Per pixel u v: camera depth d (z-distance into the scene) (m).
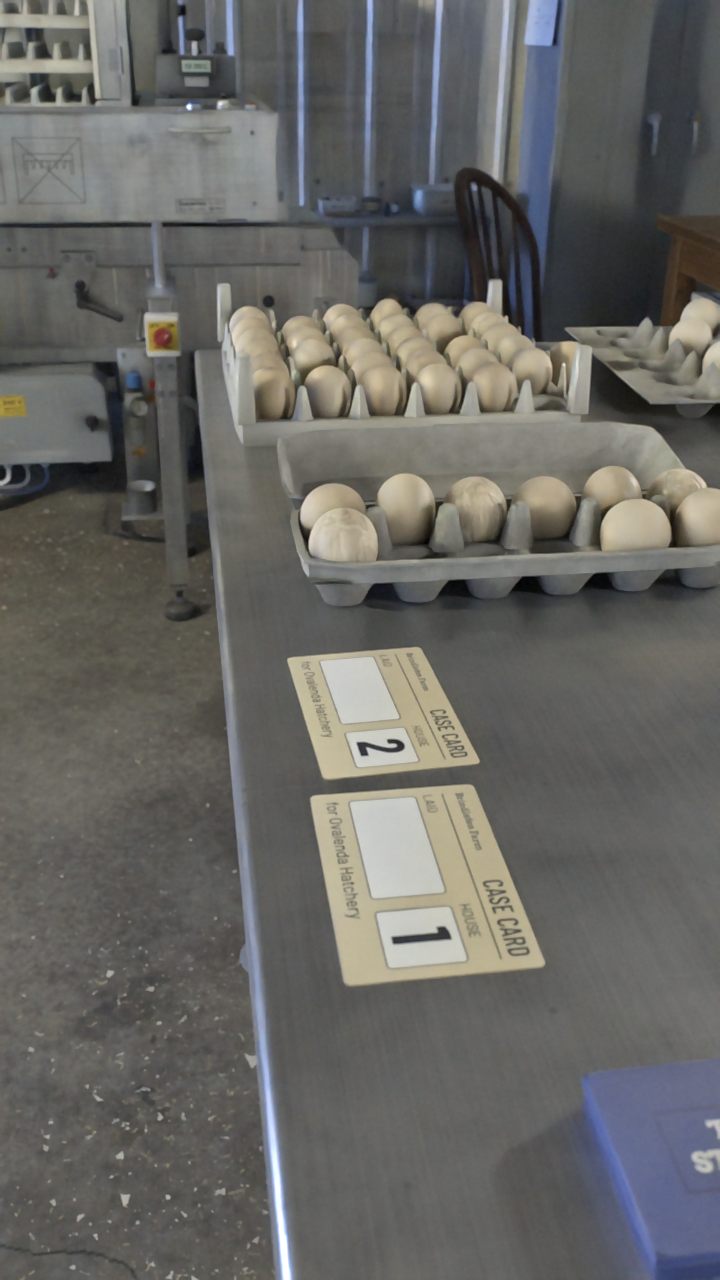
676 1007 0.440
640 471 0.909
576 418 1.049
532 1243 0.353
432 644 0.695
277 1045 0.420
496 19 3.867
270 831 0.532
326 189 4.033
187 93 2.403
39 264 2.444
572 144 3.665
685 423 1.094
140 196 2.251
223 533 0.841
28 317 2.502
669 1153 0.367
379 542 0.750
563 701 0.639
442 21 3.829
